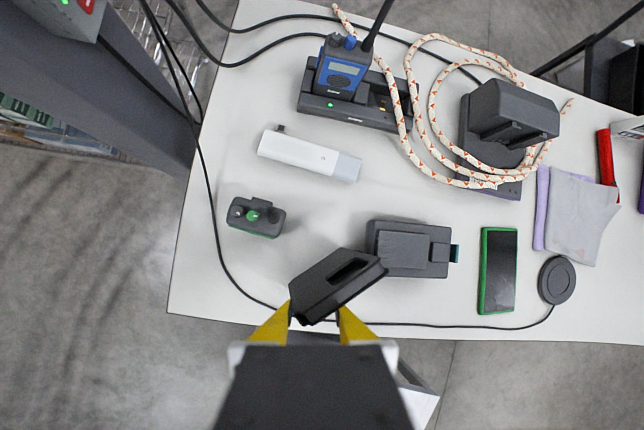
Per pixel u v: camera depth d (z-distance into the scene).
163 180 1.207
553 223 0.477
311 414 0.099
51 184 1.116
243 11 0.404
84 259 1.134
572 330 0.499
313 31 0.423
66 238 1.122
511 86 0.381
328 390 0.114
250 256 0.397
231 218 0.281
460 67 0.462
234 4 1.281
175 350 1.191
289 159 0.389
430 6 1.476
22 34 0.227
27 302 1.085
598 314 0.513
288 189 0.409
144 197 1.190
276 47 0.412
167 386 1.177
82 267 1.131
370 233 0.379
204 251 0.387
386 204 0.434
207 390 1.208
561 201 0.490
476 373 1.452
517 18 1.590
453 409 1.423
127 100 0.393
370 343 0.168
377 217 0.431
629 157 0.542
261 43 0.408
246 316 0.394
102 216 1.154
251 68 0.405
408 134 0.444
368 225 0.389
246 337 1.250
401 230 0.376
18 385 1.070
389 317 0.430
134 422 1.144
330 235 0.418
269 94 0.408
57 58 0.261
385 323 0.425
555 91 0.509
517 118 0.369
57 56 0.261
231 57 0.400
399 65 0.447
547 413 1.541
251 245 0.398
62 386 1.098
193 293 0.382
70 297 1.117
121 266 1.163
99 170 1.156
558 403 1.558
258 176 0.403
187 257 0.382
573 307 0.500
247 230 0.289
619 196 0.495
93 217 1.146
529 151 0.455
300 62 0.418
